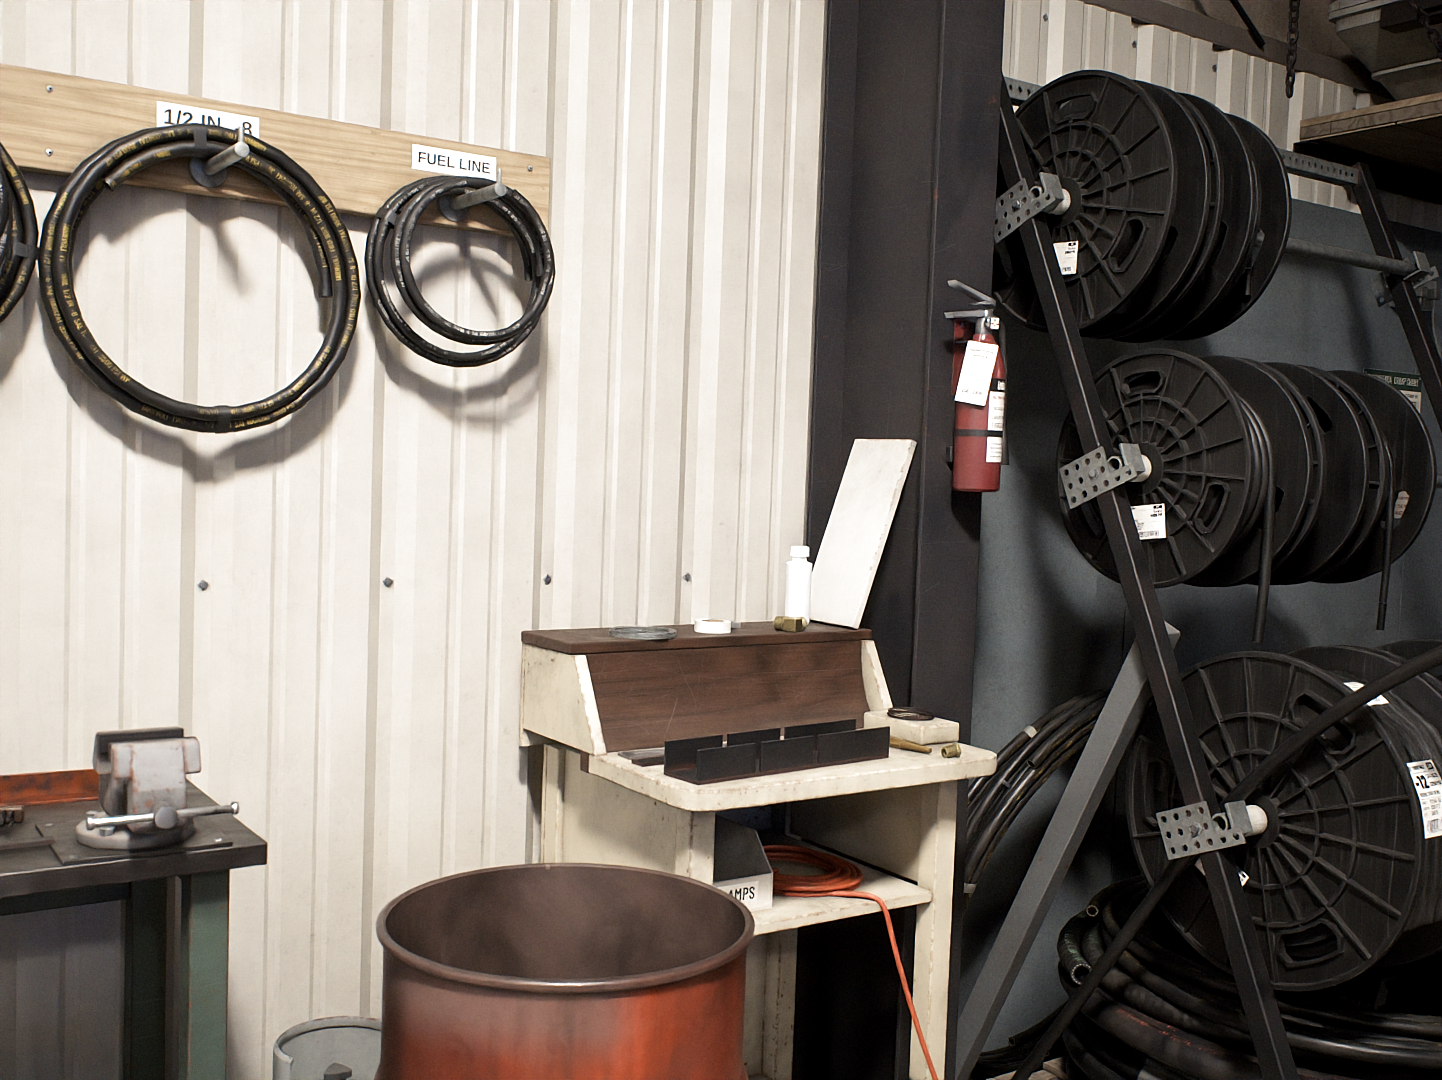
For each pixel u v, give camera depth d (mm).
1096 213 2642
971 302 2643
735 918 1848
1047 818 3361
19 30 2037
